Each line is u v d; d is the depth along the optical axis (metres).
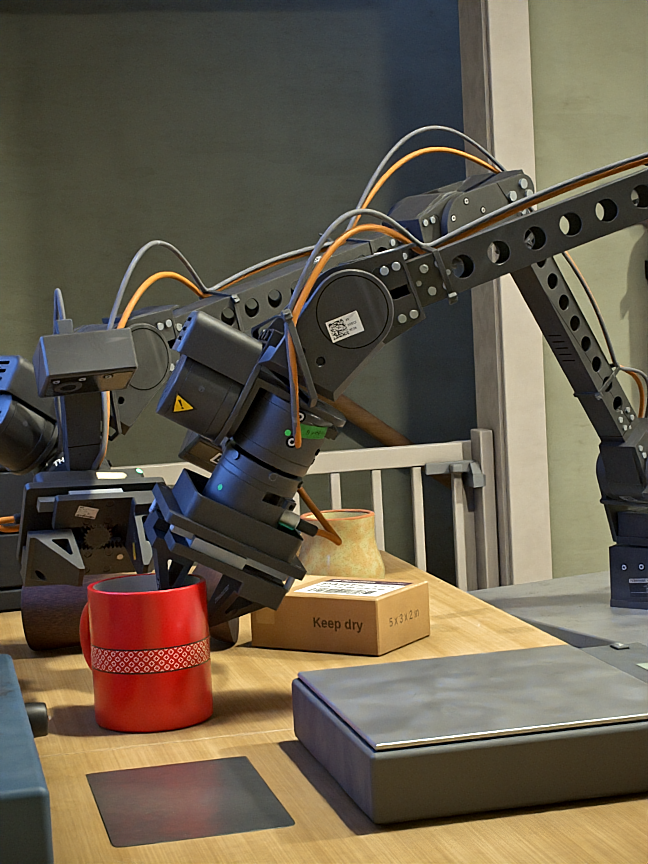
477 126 2.863
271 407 1.146
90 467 1.286
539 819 0.909
